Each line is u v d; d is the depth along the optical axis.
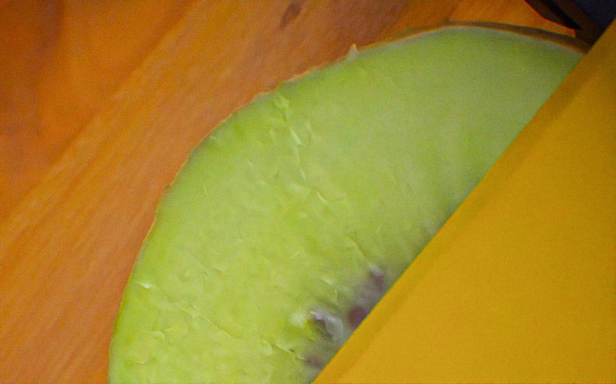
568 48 0.122
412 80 0.125
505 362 0.083
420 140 0.126
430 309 0.092
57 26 0.243
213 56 0.265
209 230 0.132
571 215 0.086
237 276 0.133
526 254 0.087
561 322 0.081
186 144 0.266
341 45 0.284
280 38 0.274
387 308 0.098
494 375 0.083
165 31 0.257
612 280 0.079
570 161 0.090
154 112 0.260
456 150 0.126
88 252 0.258
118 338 0.136
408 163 0.127
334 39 0.282
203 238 0.132
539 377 0.079
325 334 0.133
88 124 0.251
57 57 0.244
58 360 0.260
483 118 0.125
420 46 0.124
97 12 0.247
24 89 0.242
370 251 0.130
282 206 0.130
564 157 0.091
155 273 0.134
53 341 0.258
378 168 0.128
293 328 0.133
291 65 0.277
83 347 0.262
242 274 0.132
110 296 0.263
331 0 0.279
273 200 0.130
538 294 0.084
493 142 0.125
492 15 0.295
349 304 0.131
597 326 0.078
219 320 0.134
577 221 0.085
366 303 0.131
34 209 0.249
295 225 0.130
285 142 0.128
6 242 0.247
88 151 0.253
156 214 0.132
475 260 0.092
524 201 0.091
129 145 0.258
